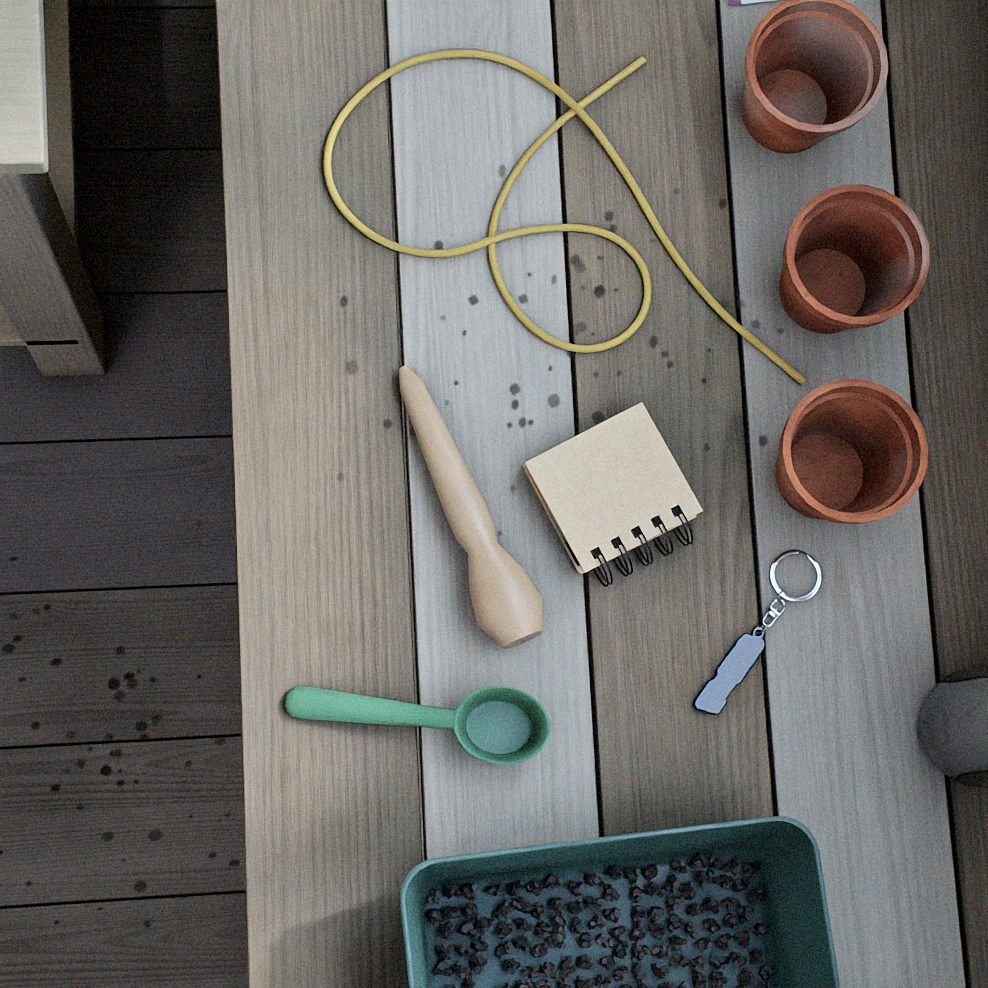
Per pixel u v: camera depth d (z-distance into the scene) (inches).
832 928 46.80
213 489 80.46
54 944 77.25
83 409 80.54
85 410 80.54
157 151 82.44
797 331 48.98
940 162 49.95
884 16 50.54
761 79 49.70
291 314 48.01
